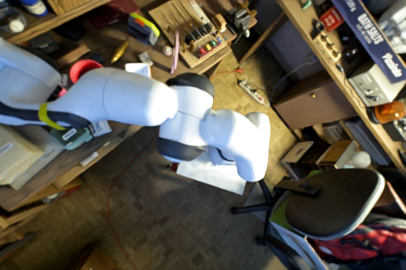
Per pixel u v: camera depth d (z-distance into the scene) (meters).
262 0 1.553
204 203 1.465
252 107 1.689
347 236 0.779
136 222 1.317
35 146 0.627
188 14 0.852
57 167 0.660
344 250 0.841
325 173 0.966
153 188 1.375
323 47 1.011
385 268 1.311
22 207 1.154
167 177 1.412
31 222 1.144
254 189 1.593
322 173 0.983
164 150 0.404
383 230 0.745
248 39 1.768
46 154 0.644
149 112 0.349
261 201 1.597
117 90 0.345
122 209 1.303
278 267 1.570
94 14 0.696
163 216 1.371
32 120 0.392
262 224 1.577
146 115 0.352
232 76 1.672
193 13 0.859
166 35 0.812
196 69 0.851
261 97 1.687
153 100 0.345
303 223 0.793
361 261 0.837
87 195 1.256
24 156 0.567
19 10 0.526
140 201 1.341
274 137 1.714
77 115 0.372
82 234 1.222
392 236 0.741
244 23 0.883
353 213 0.658
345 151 1.230
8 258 1.107
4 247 1.010
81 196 1.246
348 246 0.802
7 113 0.386
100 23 0.698
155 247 1.331
